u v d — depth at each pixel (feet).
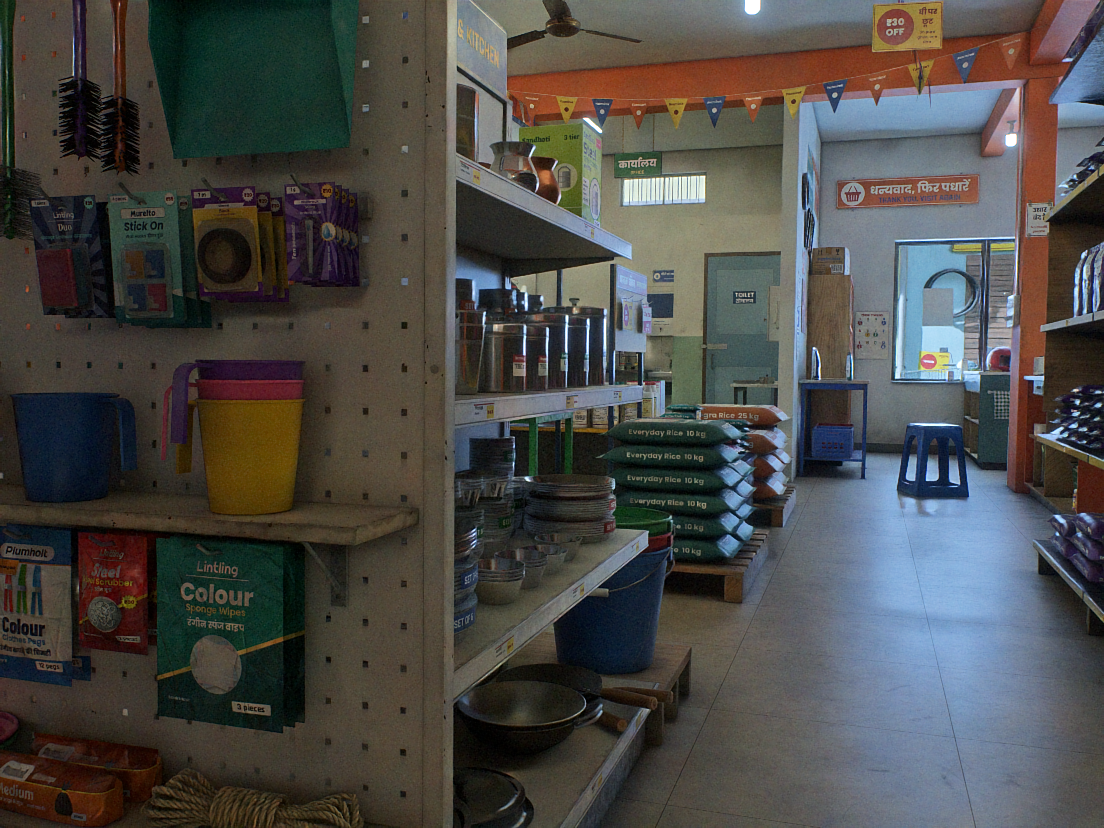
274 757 3.966
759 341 31.384
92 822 3.764
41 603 3.900
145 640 3.784
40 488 3.749
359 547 3.804
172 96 3.720
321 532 3.289
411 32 3.641
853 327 34.550
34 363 4.257
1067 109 29.937
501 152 5.620
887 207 34.028
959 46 23.517
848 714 8.430
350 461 3.799
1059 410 13.417
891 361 34.210
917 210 33.734
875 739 7.869
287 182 3.831
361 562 3.804
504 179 4.878
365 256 3.740
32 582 3.906
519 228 6.019
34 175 4.021
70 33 4.120
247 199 3.561
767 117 31.251
